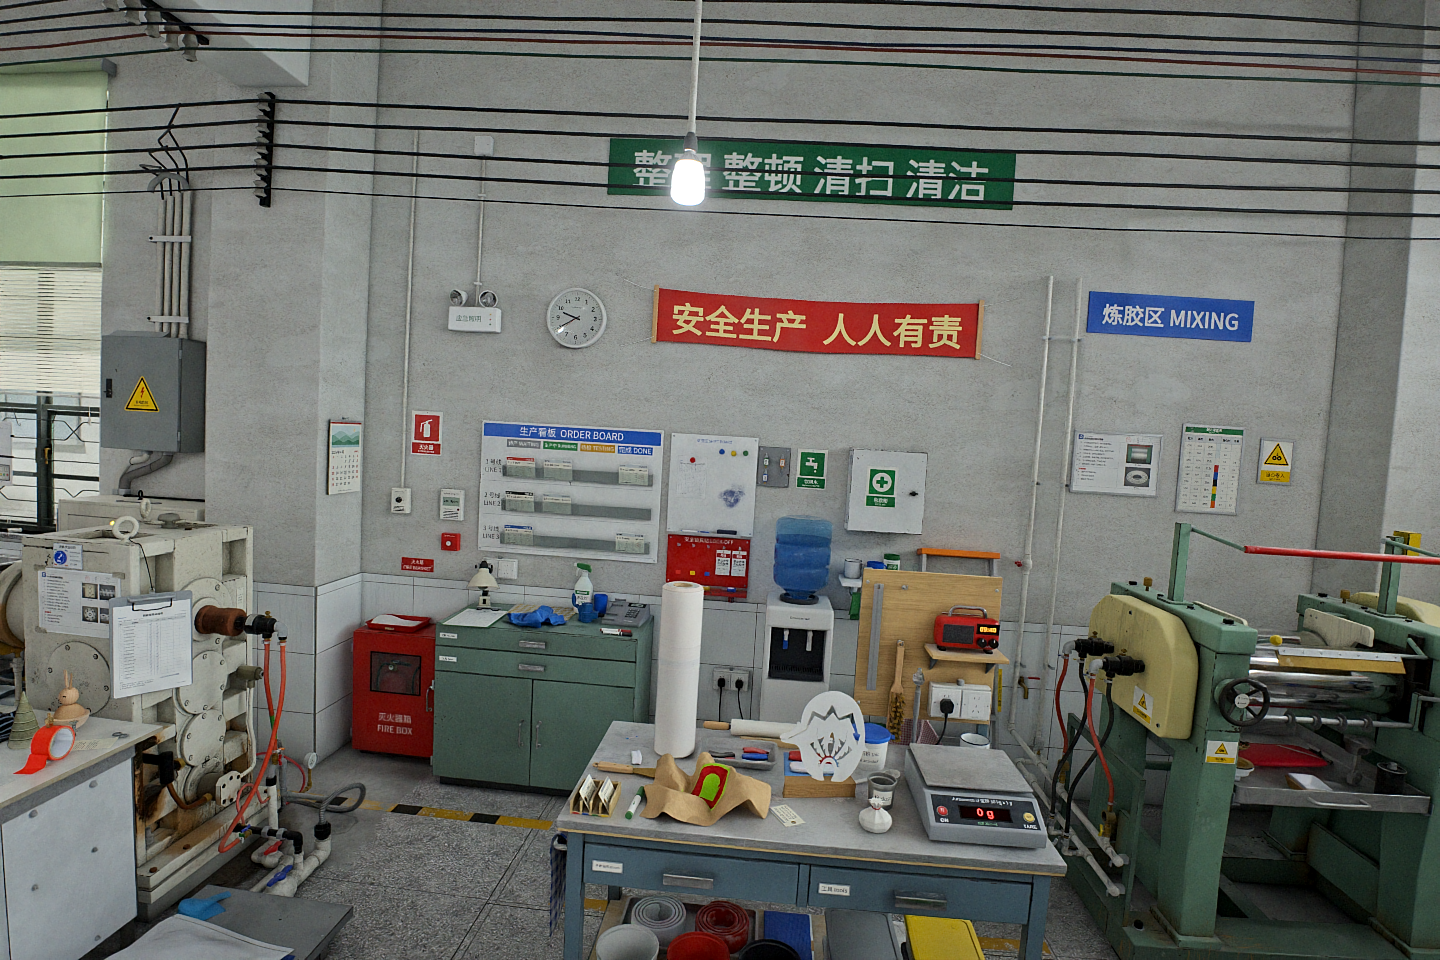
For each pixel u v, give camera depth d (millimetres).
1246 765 2407
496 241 3545
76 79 3630
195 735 2444
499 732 3210
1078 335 3366
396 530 3675
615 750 2035
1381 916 2342
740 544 3530
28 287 3784
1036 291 3368
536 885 2601
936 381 3428
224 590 2564
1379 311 3027
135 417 3557
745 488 3512
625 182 3472
